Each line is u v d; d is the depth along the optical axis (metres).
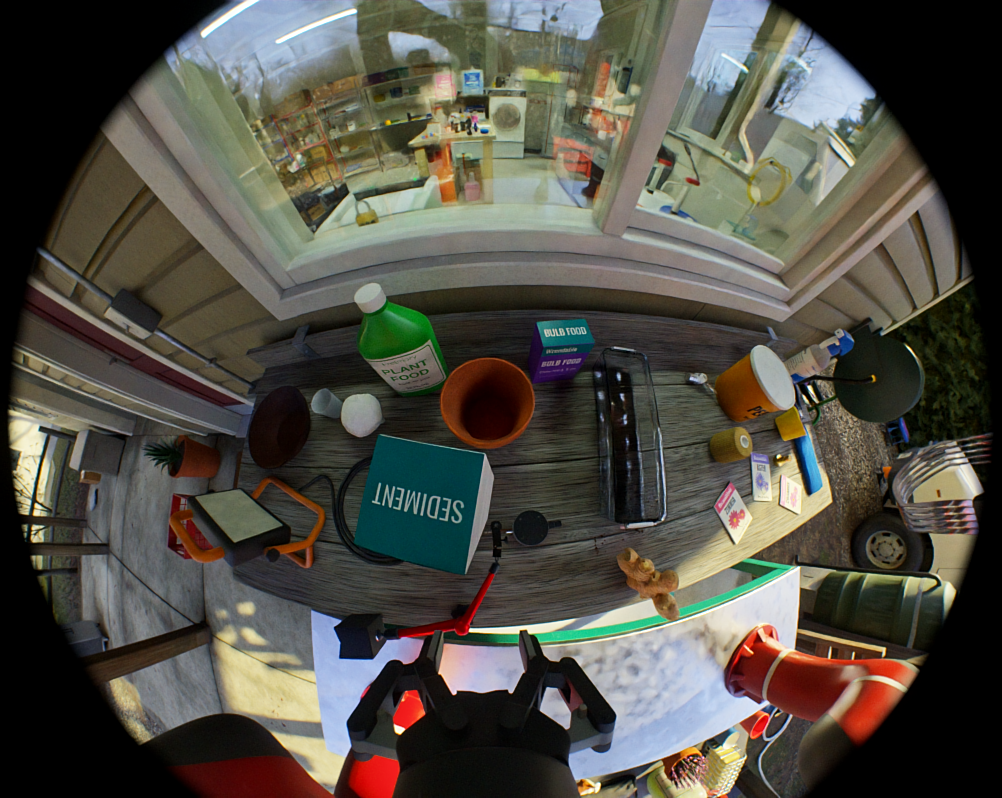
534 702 0.080
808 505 0.323
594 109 1.845
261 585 0.273
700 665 0.254
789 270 0.315
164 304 0.218
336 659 0.268
